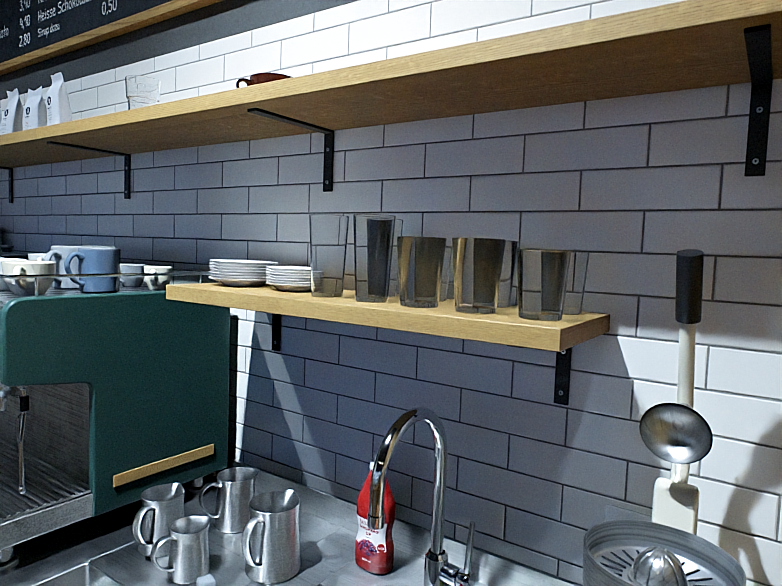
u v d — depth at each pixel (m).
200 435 1.328
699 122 0.821
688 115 0.829
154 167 1.590
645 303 0.871
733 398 0.809
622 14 0.642
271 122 1.152
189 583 1.006
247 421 1.404
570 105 0.926
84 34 1.728
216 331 1.346
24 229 2.061
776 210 0.772
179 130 1.270
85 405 1.150
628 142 0.877
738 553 0.812
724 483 0.819
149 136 1.357
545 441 0.970
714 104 0.810
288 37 1.279
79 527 1.186
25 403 1.034
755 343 0.791
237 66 1.379
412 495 1.130
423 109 1.000
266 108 1.035
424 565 0.991
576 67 0.747
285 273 1.079
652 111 0.856
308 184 1.260
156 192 1.588
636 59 0.709
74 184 1.845
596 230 0.909
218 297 1.063
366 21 1.154
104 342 1.122
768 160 0.775
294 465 1.316
